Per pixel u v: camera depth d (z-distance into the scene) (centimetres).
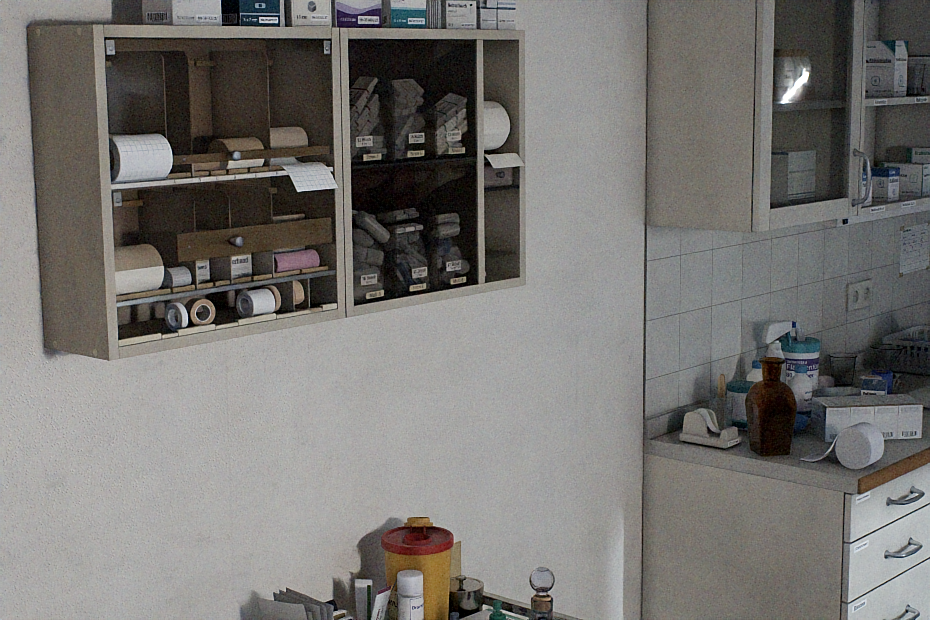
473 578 322.8
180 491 276.3
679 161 368.6
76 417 257.9
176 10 245.0
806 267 439.5
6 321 246.0
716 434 380.7
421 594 296.8
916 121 453.4
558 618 311.1
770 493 363.8
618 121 365.2
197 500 279.5
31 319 249.4
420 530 311.8
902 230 483.4
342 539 309.0
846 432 355.6
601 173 362.2
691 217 368.4
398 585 296.6
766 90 353.2
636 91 369.5
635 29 366.6
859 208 393.5
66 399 256.0
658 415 388.9
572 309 359.1
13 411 248.6
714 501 374.6
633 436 383.5
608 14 358.0
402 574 296.7
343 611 294.6
